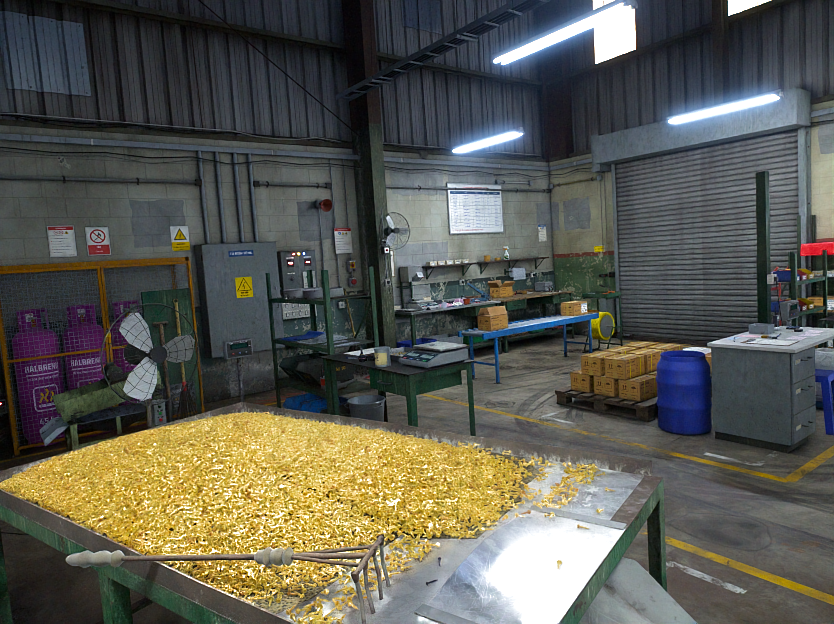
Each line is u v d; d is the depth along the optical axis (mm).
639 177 9032
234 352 5192
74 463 1979
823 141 7115
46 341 5522
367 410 4354
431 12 8957
